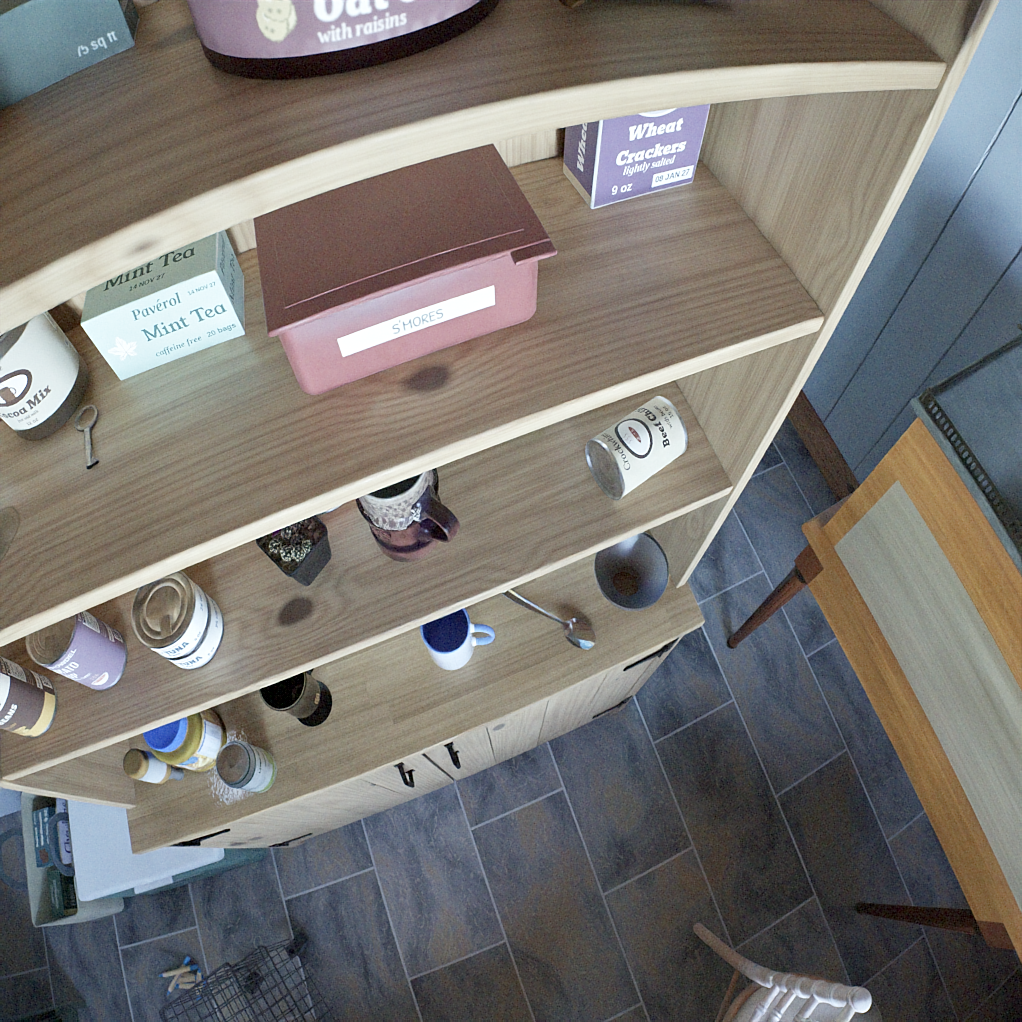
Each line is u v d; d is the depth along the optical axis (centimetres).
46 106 26.7
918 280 141.9
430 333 44.7
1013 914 81.7
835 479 202.1
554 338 47.6
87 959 137.6
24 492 41.8
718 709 174.4
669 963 143.6
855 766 165.0
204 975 139.3
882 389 168.8
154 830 85.2
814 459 211.2
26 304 20.6
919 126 33.1
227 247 46.9
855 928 144.2
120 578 38.7
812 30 28.8
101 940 140.6
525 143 56.3
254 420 44.4
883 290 155.8
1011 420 80.1
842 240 44.3
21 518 40.8
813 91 28.2
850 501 105.4
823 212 45.3
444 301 42.6
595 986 141.5
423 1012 138.4
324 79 25.0
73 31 26.5
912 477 88.1
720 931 146.7
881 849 153.5
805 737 169.5
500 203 42.8
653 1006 138.6
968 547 80.1
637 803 163.1
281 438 43.6
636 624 101.6
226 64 25.4
